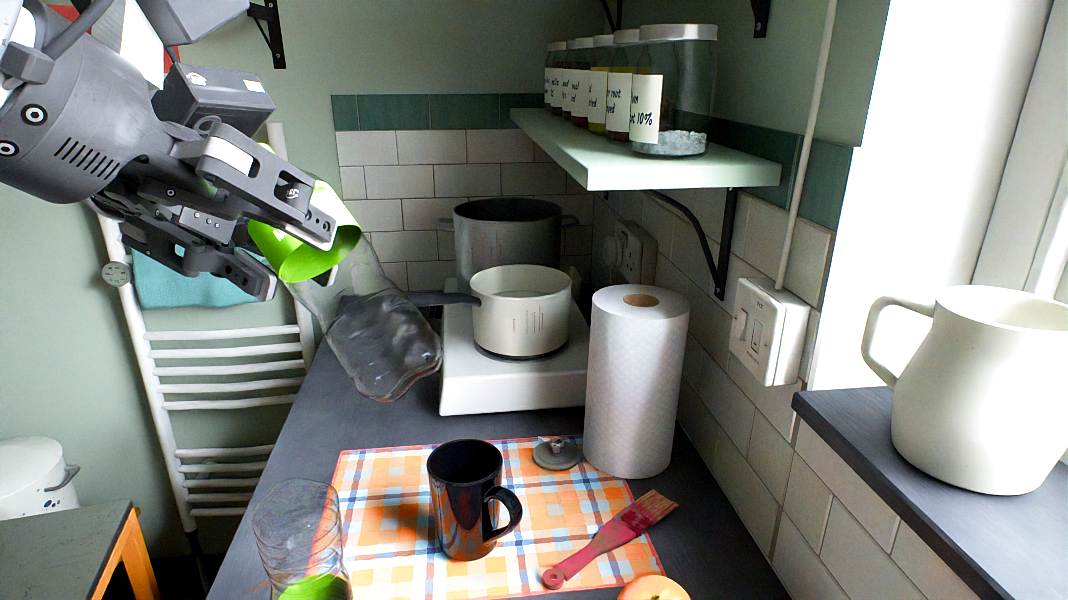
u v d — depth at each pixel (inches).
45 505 49.23
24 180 9.95
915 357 18.60
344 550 27.12
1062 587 14.42
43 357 55.93
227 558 26.74
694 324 33.75
